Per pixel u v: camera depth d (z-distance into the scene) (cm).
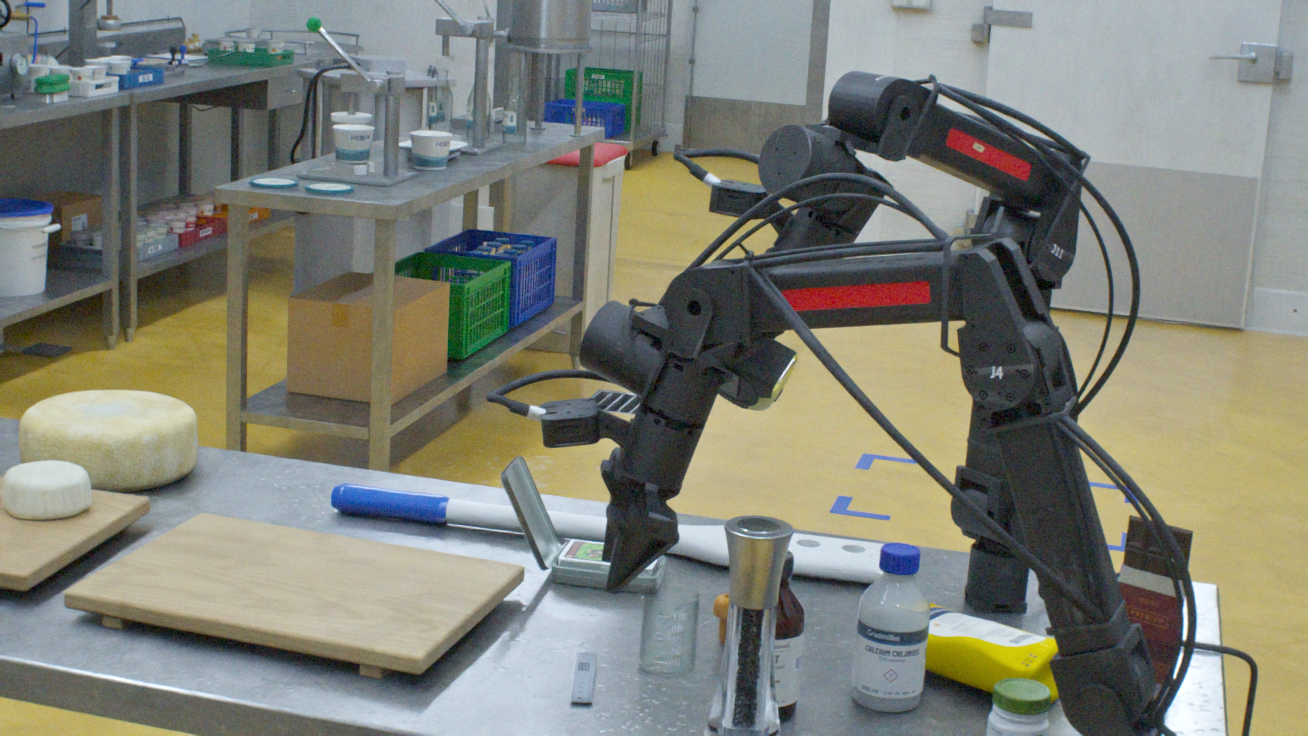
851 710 168.0
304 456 533.3
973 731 165.0
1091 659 145.3
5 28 672.7
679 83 1184.5
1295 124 754.5
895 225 805.7
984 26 770.1
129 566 183.4
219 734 163.7
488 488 223.7
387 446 479.2
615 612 187.8
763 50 1158.0
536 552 194.2
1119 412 631.4
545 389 618.5
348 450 541.2
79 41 672.5
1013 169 179.1
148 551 187.7
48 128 708.4
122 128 629.7
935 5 781.8
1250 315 772.9
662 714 165.1
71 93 603.5
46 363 614.5
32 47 678.7
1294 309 768.2
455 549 202.7
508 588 186.4
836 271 149.5
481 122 555.7
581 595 191.8
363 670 169.0
